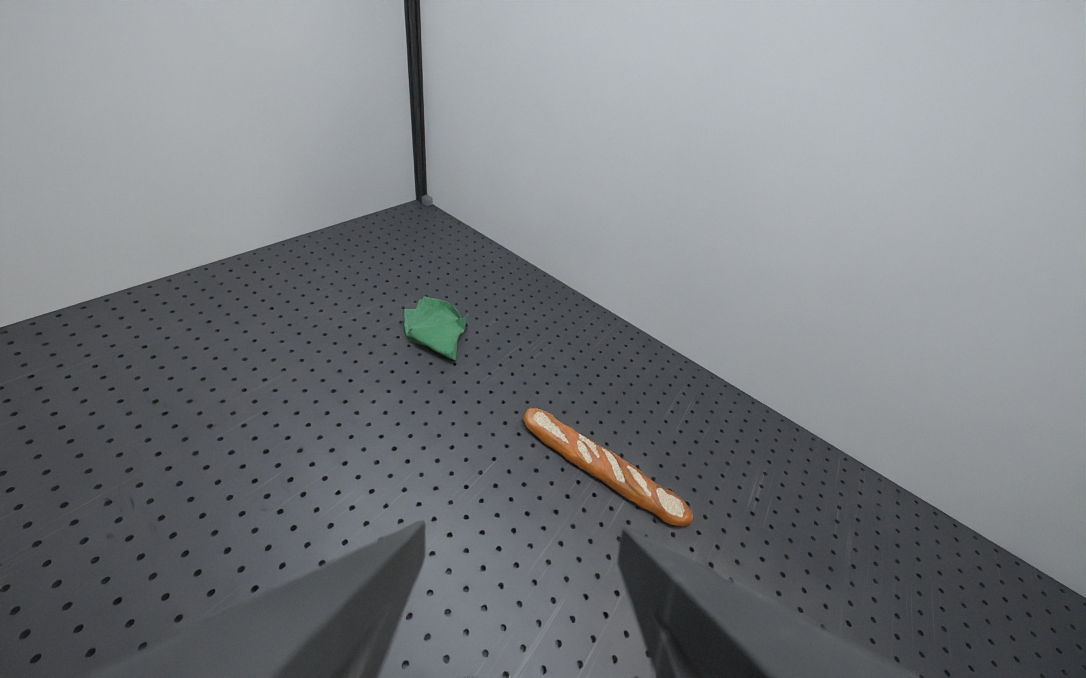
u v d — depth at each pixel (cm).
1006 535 51.7
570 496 46.7
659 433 56.5
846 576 46.0
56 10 39.4
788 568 45.4
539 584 39.6
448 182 83.2
